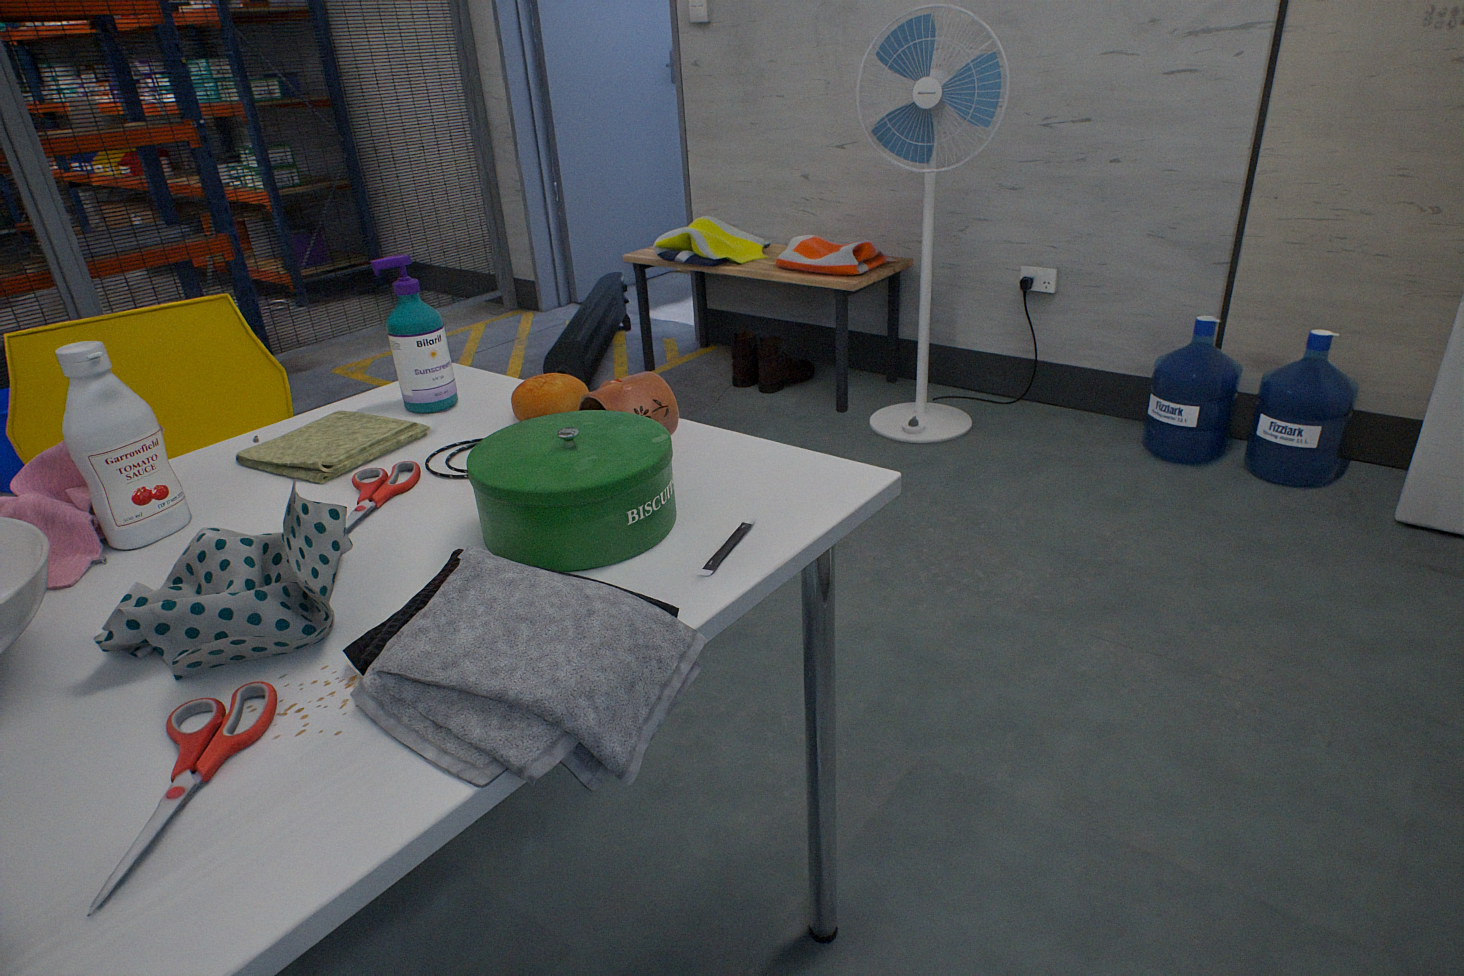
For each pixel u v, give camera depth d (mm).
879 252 3098
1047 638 1987
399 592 867
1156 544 2309
